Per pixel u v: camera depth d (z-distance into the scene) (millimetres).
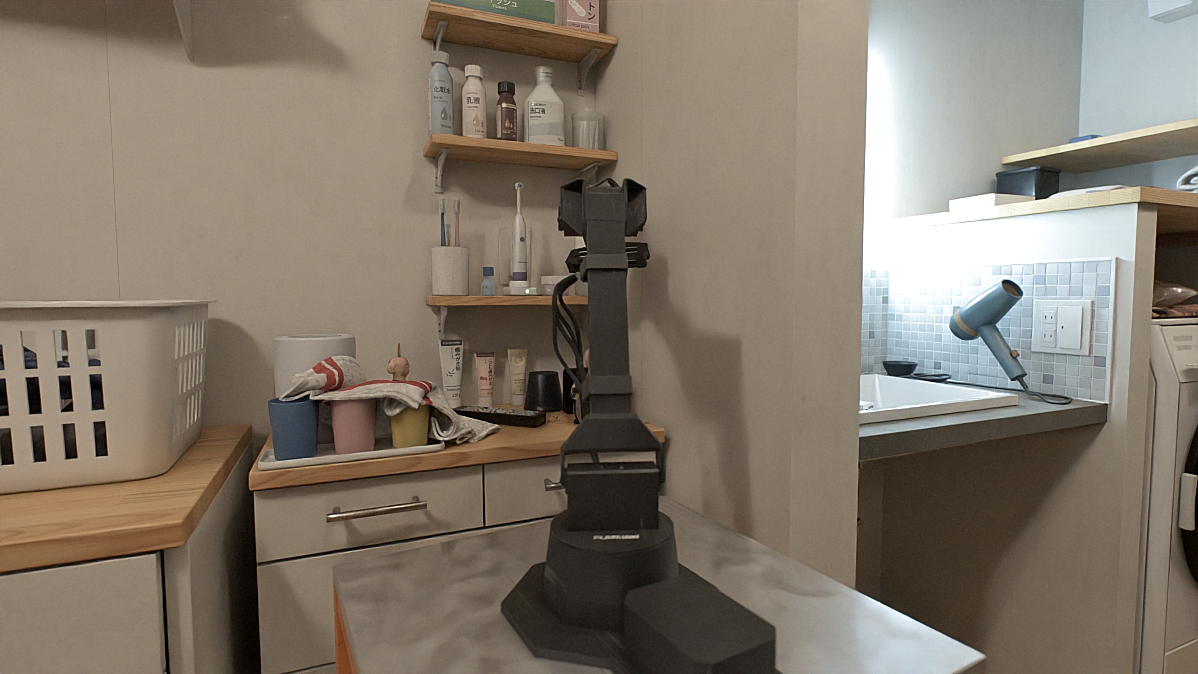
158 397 768
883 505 1783
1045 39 1974
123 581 616
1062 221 1319
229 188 1074
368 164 1165
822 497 809
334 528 855
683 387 1028
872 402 1419
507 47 1235
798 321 775
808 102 762
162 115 1028
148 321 748
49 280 980
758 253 833
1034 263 1366
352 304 1167
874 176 1700
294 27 1101
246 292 1094
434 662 501
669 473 1081
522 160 1237
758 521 849
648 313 1139
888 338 1742
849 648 519
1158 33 1863
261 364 1110
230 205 1076
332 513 823
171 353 785
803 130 761
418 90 1194
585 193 641
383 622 562
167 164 1035
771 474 820
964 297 1524
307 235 1129
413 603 597
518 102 1277
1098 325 1254
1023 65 1936
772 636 444
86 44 982
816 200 776
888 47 1695
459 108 1228
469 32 1164
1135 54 1919
